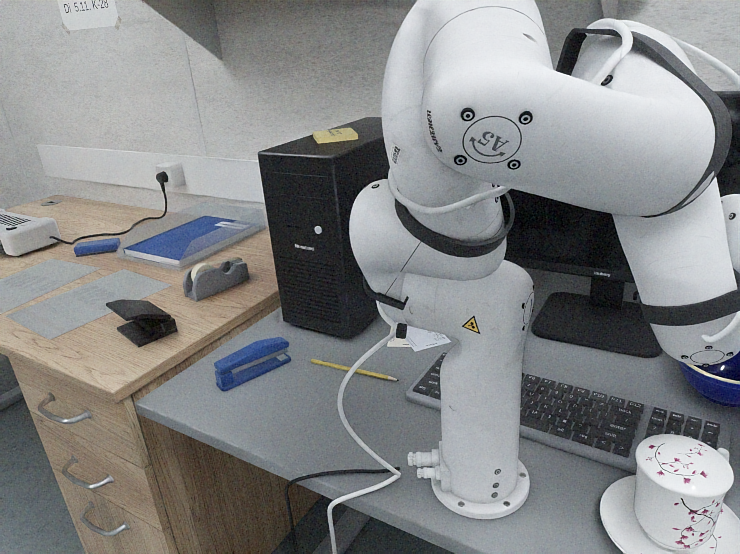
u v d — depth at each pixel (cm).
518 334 60.0
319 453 81.1
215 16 158.5
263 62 155.9
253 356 98.4
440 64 34.1
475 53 32.4
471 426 64.9
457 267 52.6
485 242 49.7
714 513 57.9
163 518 115.2
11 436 207.4
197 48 166.6
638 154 33.9
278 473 80.6
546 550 63.9
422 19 41.4
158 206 205.7
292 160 98.0
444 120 33.4
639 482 61.3
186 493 119.4
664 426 78.4
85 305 132.7
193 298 131.1
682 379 90.6
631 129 33.0
